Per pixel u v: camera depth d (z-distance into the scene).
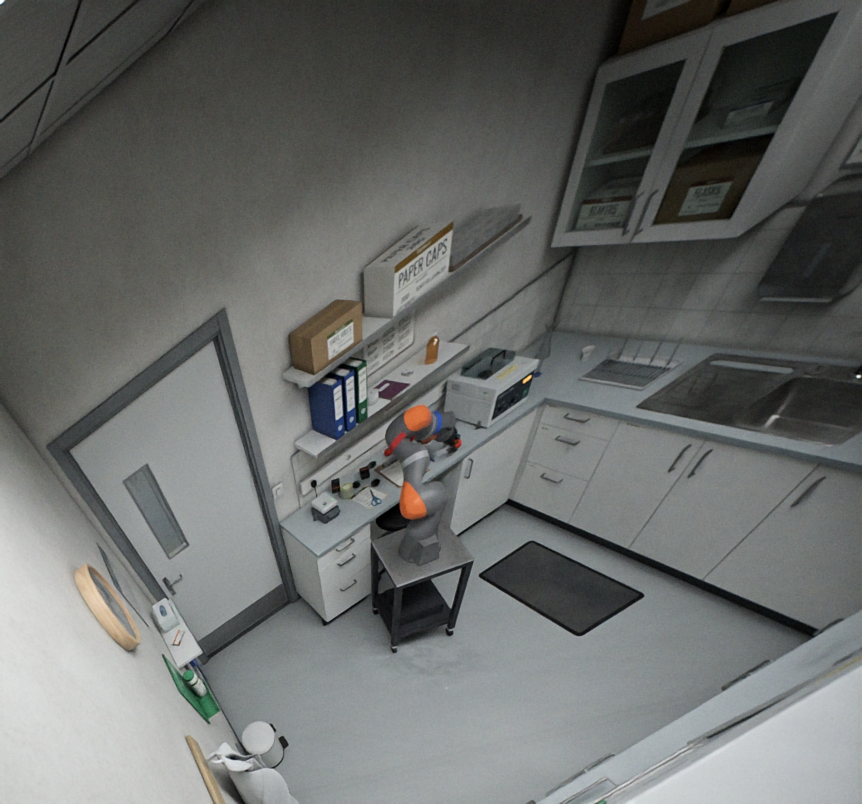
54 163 1.310
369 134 1.579
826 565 1.722
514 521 2.966
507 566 2.801
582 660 2.309
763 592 1.958
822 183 1.550
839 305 1.654
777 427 1.840
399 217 1.816
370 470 2.660
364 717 2.693
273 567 3.161
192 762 1.097
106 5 0.652
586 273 2.293
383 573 3.240
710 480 1.903
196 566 2.827
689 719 1.330
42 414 1.776
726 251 1.828
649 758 1.323
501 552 2.882
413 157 1.686
